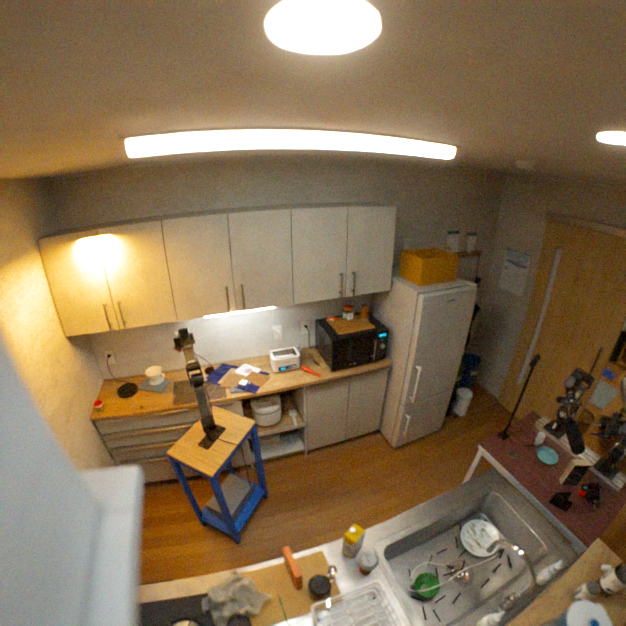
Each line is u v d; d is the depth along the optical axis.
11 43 0.156
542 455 1.451
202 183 1.818
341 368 2.230
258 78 0.380
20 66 0.197
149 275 1.618
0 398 0.287
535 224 2.354
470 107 0.479
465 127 0.677
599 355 1.853
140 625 0.700
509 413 2.780
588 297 1.920
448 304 2.018
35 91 0.266
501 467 1.448
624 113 0.304
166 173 1.718
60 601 0.256
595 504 1.031
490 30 0.197
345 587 0.897
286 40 0.251
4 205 1.020
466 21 0.191
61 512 0.344
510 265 2.701
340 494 2.117
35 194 1.296
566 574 0.693
